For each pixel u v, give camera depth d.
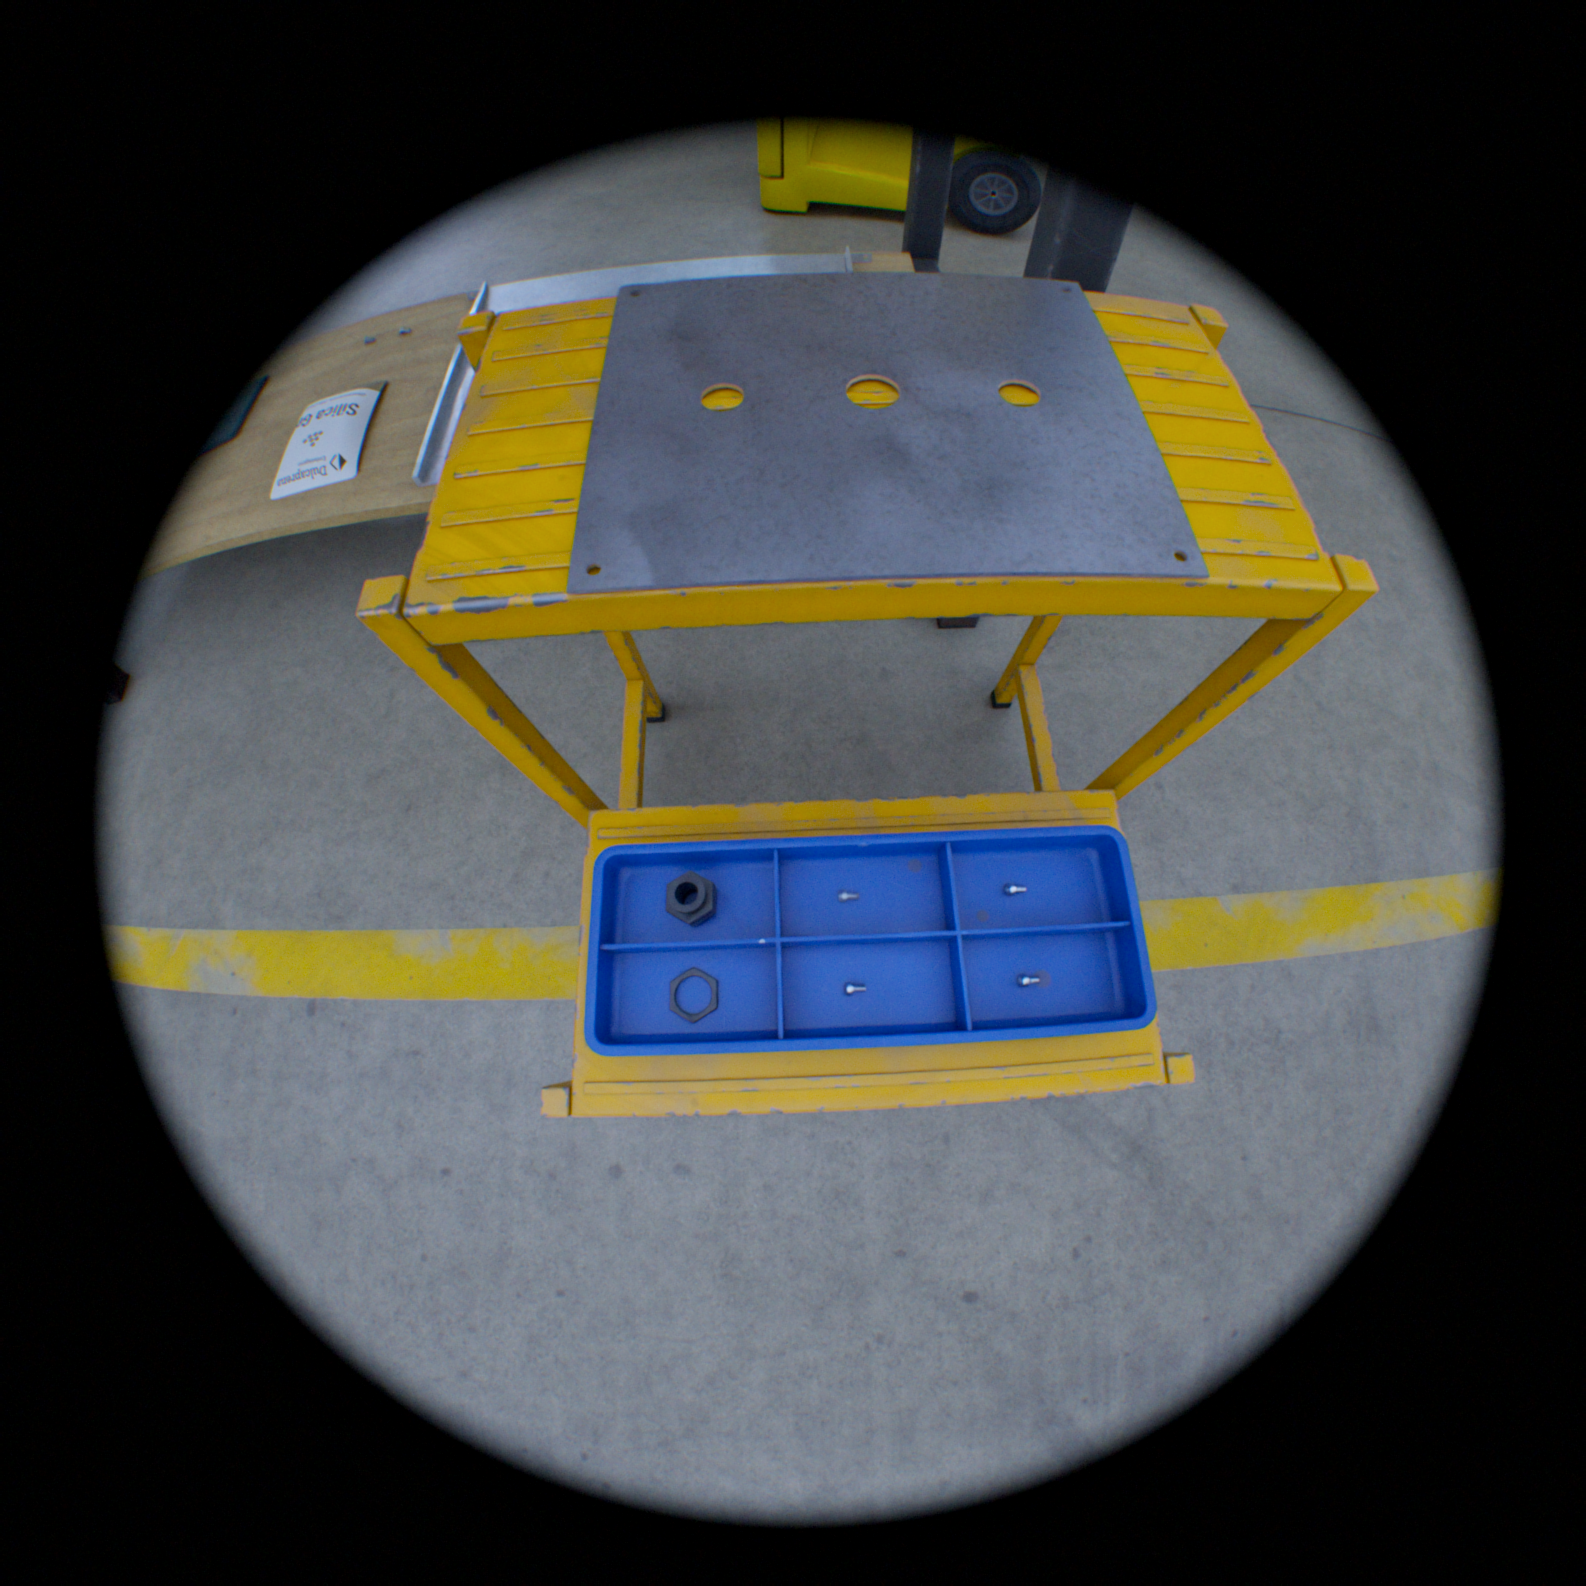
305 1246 0.561
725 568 0.235
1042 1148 0.595
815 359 0.276
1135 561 0.235
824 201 1.112
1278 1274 0.540
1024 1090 0.397
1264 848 0.691
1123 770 0.452
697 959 0.422
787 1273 0.562
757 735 0.746
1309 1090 0.602
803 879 0.439
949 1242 0.569
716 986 0.411
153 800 0.734
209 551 0.638
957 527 0.241
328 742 0.754
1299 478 0.891
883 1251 0.567
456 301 0.764
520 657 0.788
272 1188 0.580
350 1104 0.613
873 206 1.108
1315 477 0.894
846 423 0.261
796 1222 0.578
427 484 0.634
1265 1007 0.633
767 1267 0.564
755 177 1.233
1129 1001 0.400
